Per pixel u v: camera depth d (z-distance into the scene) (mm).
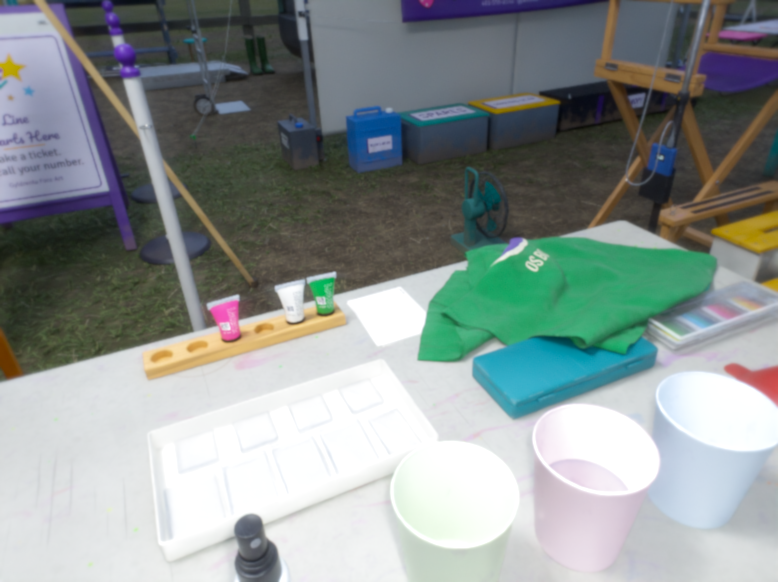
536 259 710
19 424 540
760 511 429
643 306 612
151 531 433
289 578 323
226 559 410
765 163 3186
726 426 432
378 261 2369
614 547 377
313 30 3262
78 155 2382
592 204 2798
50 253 2542
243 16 7163
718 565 394
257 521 299
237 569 305
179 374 595
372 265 2341
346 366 595
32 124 2300
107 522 442
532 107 3568
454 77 3769
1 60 2222
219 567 405
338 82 3459
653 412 521
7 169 2299
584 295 685
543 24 3868
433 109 3611
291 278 2272
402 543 351
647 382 556
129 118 1762
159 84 5702
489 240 2399
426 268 2300
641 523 423
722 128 3794
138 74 1338
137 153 3834
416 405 508
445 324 649
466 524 404
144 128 1366
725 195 2010
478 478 380
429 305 688
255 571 302
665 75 1764
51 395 574
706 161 1958
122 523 440
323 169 3419
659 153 1451
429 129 3336
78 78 2332
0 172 2292
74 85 2327
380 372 575
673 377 425
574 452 419
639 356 555
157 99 5297
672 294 618
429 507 396
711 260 736
